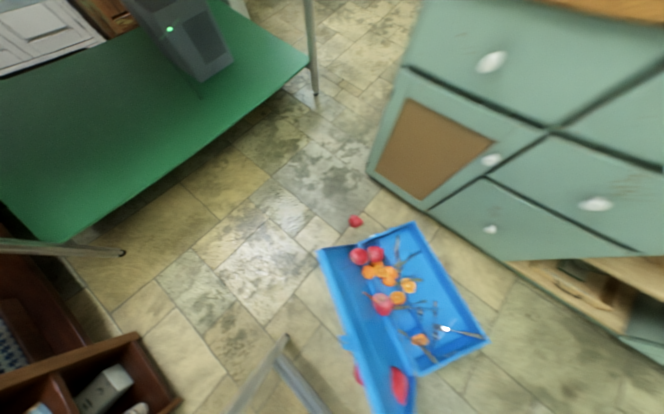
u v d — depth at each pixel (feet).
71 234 2.890
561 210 1.946
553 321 3.114
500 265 3.402
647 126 1.312
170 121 3.648
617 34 1.154
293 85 5.094
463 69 1.610
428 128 2.186
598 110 1.362
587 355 2.978
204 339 3.049
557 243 2.240
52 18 4.642
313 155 4.295
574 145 1.552
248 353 2.971
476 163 2.104
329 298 3.222
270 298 3.234
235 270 3.405
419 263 2.994
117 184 3.175
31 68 5.146
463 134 1.986
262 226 3.696
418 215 3.747
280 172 4.139
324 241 3.575
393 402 1.855
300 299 3.223
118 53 4.261
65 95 3.826
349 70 5.275
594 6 1.116
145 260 3.494
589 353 2.987
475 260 3.433
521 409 2.759
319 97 4.937
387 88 5.018
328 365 2.903
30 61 4.754
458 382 2.838
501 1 1.285
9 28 4.449
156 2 3.171
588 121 1.419
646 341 2.621
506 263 3.116
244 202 3.885
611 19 1.136
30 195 3.108
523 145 1.724
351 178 4.069
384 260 3.014
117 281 3.379
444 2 1.434
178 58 3.785
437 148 2.298
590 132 1.451
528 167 1.832
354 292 2.258
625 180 1.540
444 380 2.849
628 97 1.270
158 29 3.368
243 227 3.692
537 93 1.457
